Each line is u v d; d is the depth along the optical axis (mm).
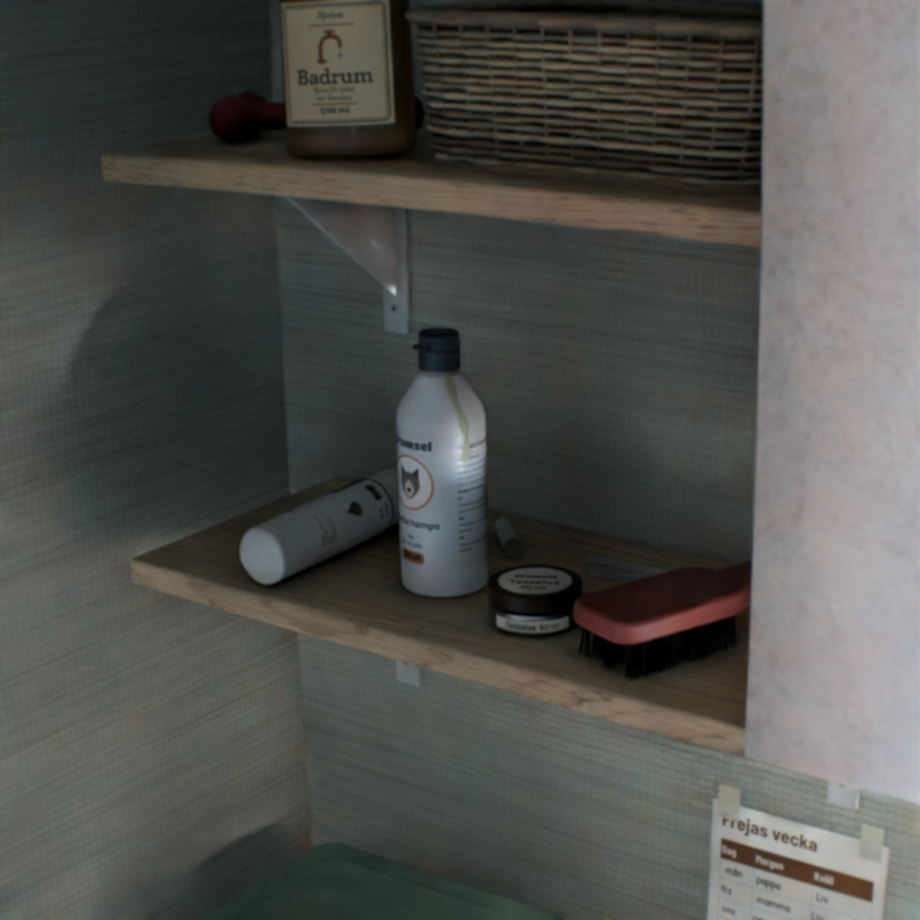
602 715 1121
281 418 1542
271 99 1457
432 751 1555
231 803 1577
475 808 1544
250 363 1498
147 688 1466
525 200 1049
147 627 1454
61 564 1365
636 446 1347
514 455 1415
